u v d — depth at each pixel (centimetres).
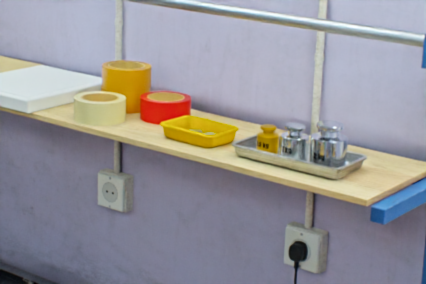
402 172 190.8
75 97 217.2
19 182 275.1
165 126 205.3
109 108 213.7
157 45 236.6
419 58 197.2
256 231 229.4
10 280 254.6
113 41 244.7
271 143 195.8
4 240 283.5
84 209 261.9
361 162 190.6
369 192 178.9
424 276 199.4
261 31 218.2
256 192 227.3
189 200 239.7
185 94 223.6
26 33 262.3
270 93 219.8
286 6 213.2
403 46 198.7
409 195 182.3
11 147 274.3
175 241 244.9
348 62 206.8
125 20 241.1
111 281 260.9
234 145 195.2
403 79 200.1
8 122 273.1
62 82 237.9
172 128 204.2
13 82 235.9
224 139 202.9
